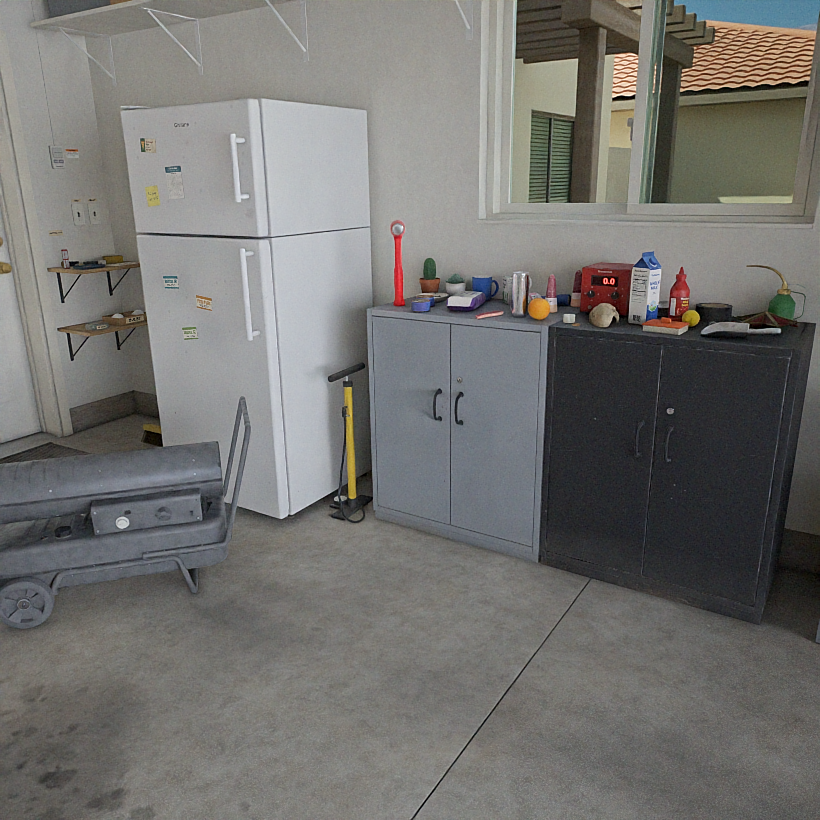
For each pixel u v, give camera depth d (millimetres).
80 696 2047
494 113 2861
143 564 2435
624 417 2361
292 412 2950
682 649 2199
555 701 1991
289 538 2926
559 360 2432
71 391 4169
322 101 3209
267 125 2598
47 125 3825
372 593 2526
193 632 2327
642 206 2658
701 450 2254
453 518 2852
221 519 2521
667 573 2423
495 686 2054
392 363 2815
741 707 1958
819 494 2524
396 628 2327
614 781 1726
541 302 2491
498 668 2128
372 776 1753
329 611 2425
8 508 2377
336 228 3010
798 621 2327
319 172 2870
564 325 2426
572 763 1781
